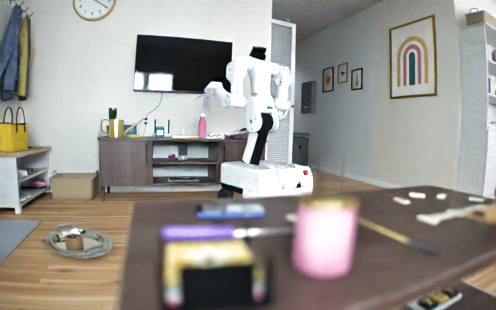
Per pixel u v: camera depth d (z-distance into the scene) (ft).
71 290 3.182
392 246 1.511
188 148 9.545
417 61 9.595
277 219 2.027
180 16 9.037
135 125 7.963
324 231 1.159
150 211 2.069
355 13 12.806
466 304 2.300
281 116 7.742
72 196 7.426
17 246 4.106
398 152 10.737
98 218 6.187
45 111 7.902
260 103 7.170
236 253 1.148
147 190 9.234
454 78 8.192
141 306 0.904
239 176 6.790
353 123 13.390
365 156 12.607
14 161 5.629
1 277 3.054
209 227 1.569
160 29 8.872
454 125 8.306
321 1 11.888
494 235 1.558
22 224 5.118
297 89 18.582
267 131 7.426
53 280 3.326
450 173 8.469
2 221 5.075
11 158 5.596
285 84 7.624
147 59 8.638
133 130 8.627
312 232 1.182
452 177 8.390
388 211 2.258
